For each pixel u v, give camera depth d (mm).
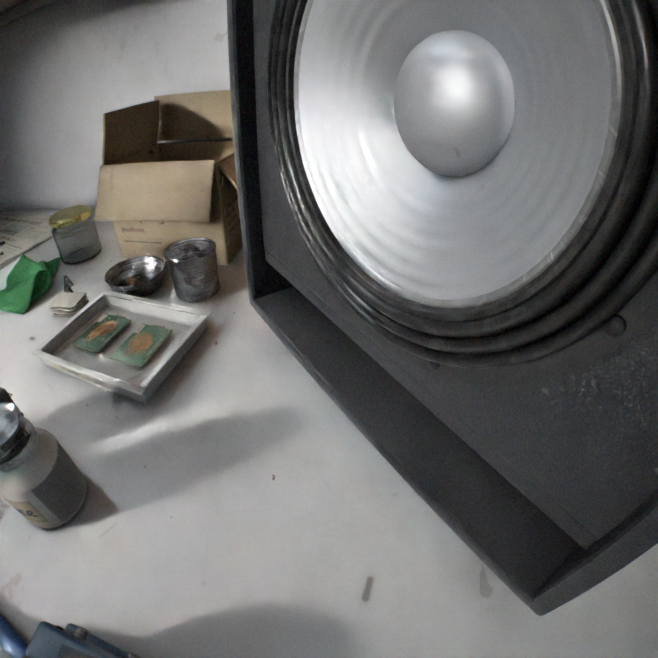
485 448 209
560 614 206
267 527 274
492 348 171
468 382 201
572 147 125
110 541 247
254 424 359
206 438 342
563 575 158
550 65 126
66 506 247
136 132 600
